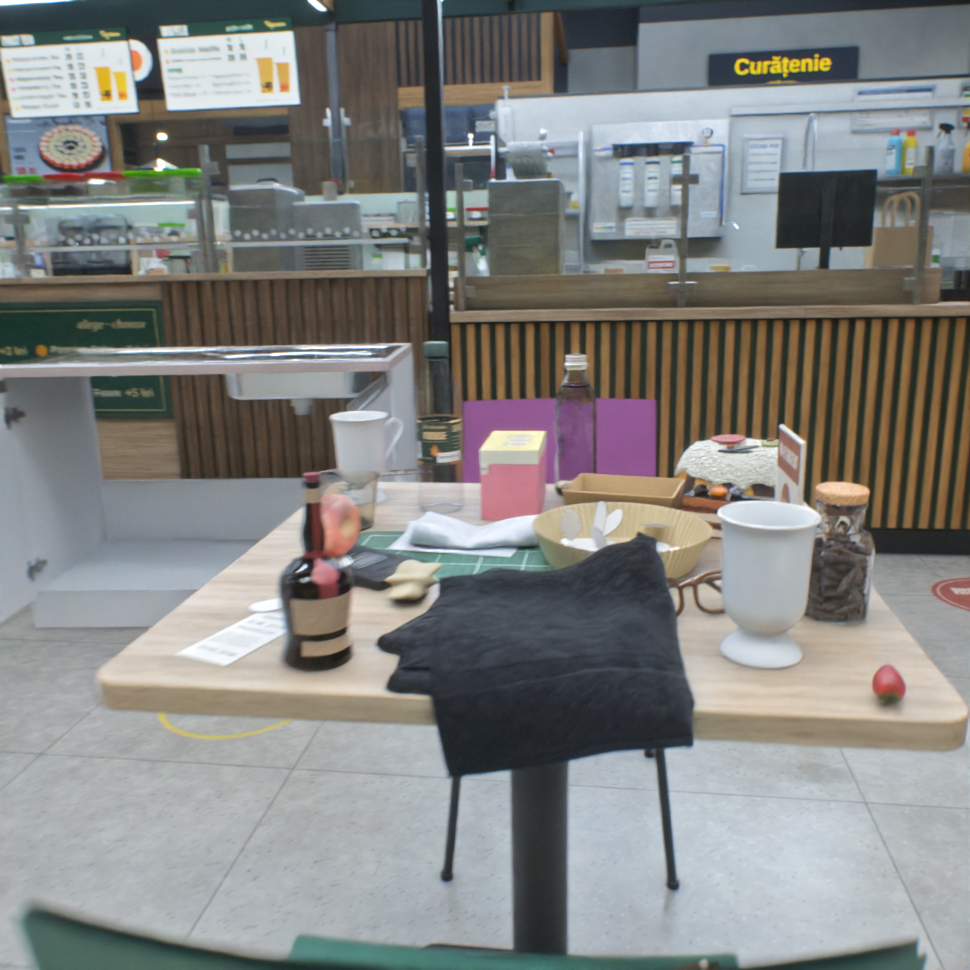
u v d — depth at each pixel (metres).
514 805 1.086
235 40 5.607
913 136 5.153
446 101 7.159
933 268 3.111
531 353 3.289
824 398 3.185
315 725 2.145
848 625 0.818
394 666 0.755
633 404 1.782
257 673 0.747
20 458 2.670
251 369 2.500
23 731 2.146
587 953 1.420
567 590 0.814
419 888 1.576
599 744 0.652
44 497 2.802
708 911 1.505
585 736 0.657
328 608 0.735
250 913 1.524
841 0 8.000
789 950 1.417
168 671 0.754
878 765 1.925
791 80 8.164
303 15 5.589
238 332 3.409
